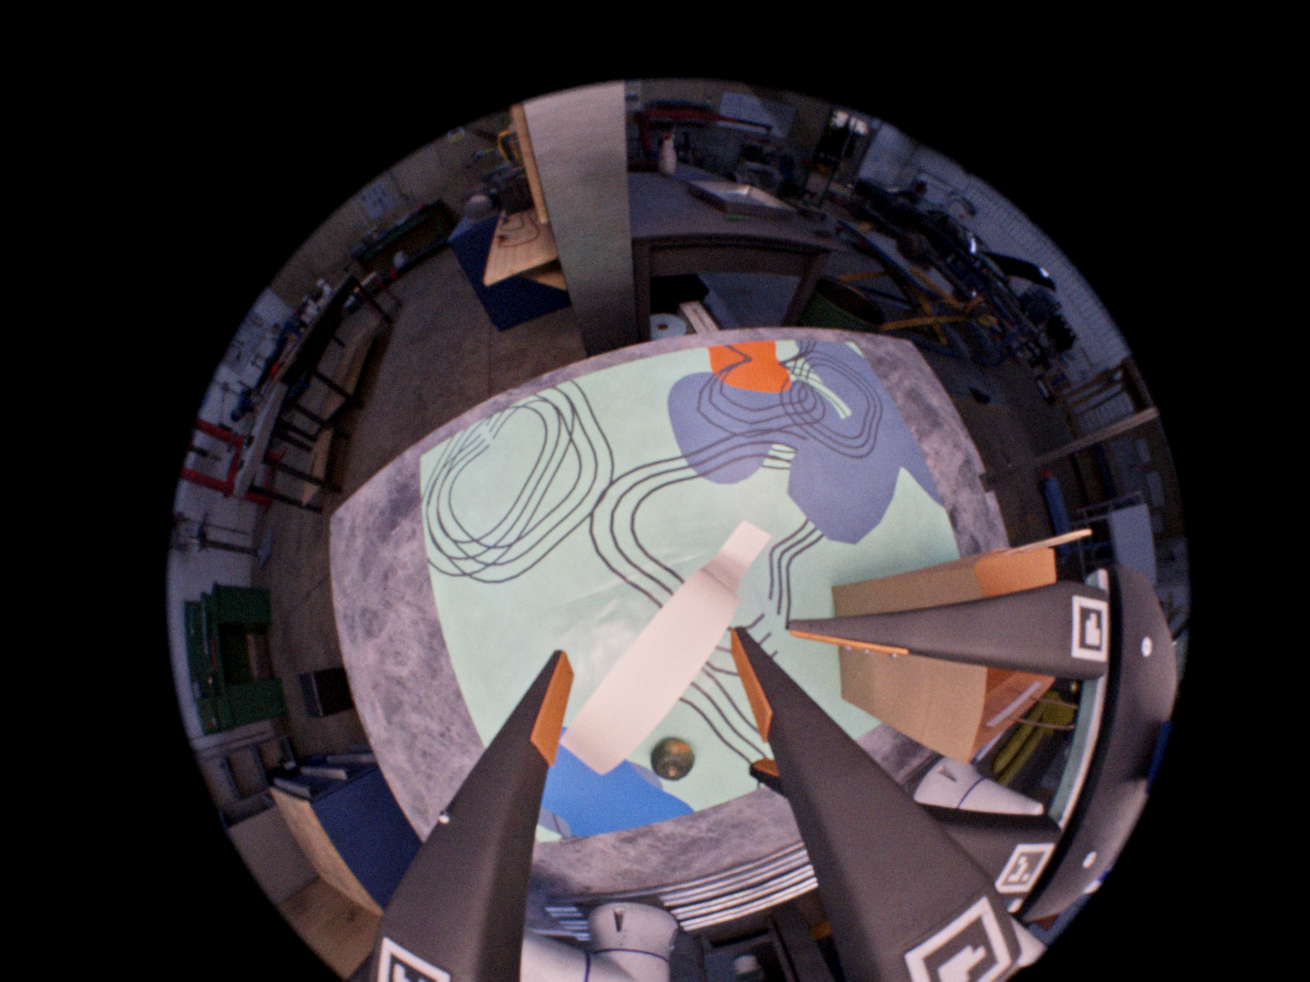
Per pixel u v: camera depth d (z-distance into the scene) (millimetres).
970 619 58
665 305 1031
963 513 517
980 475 523
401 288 1244
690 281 1070
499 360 1235
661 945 300
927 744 251
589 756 89
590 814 438
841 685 470
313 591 1076
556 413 475
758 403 496
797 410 500
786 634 473
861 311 828
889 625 74
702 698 461
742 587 474
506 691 444
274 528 1033
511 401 473
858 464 501
